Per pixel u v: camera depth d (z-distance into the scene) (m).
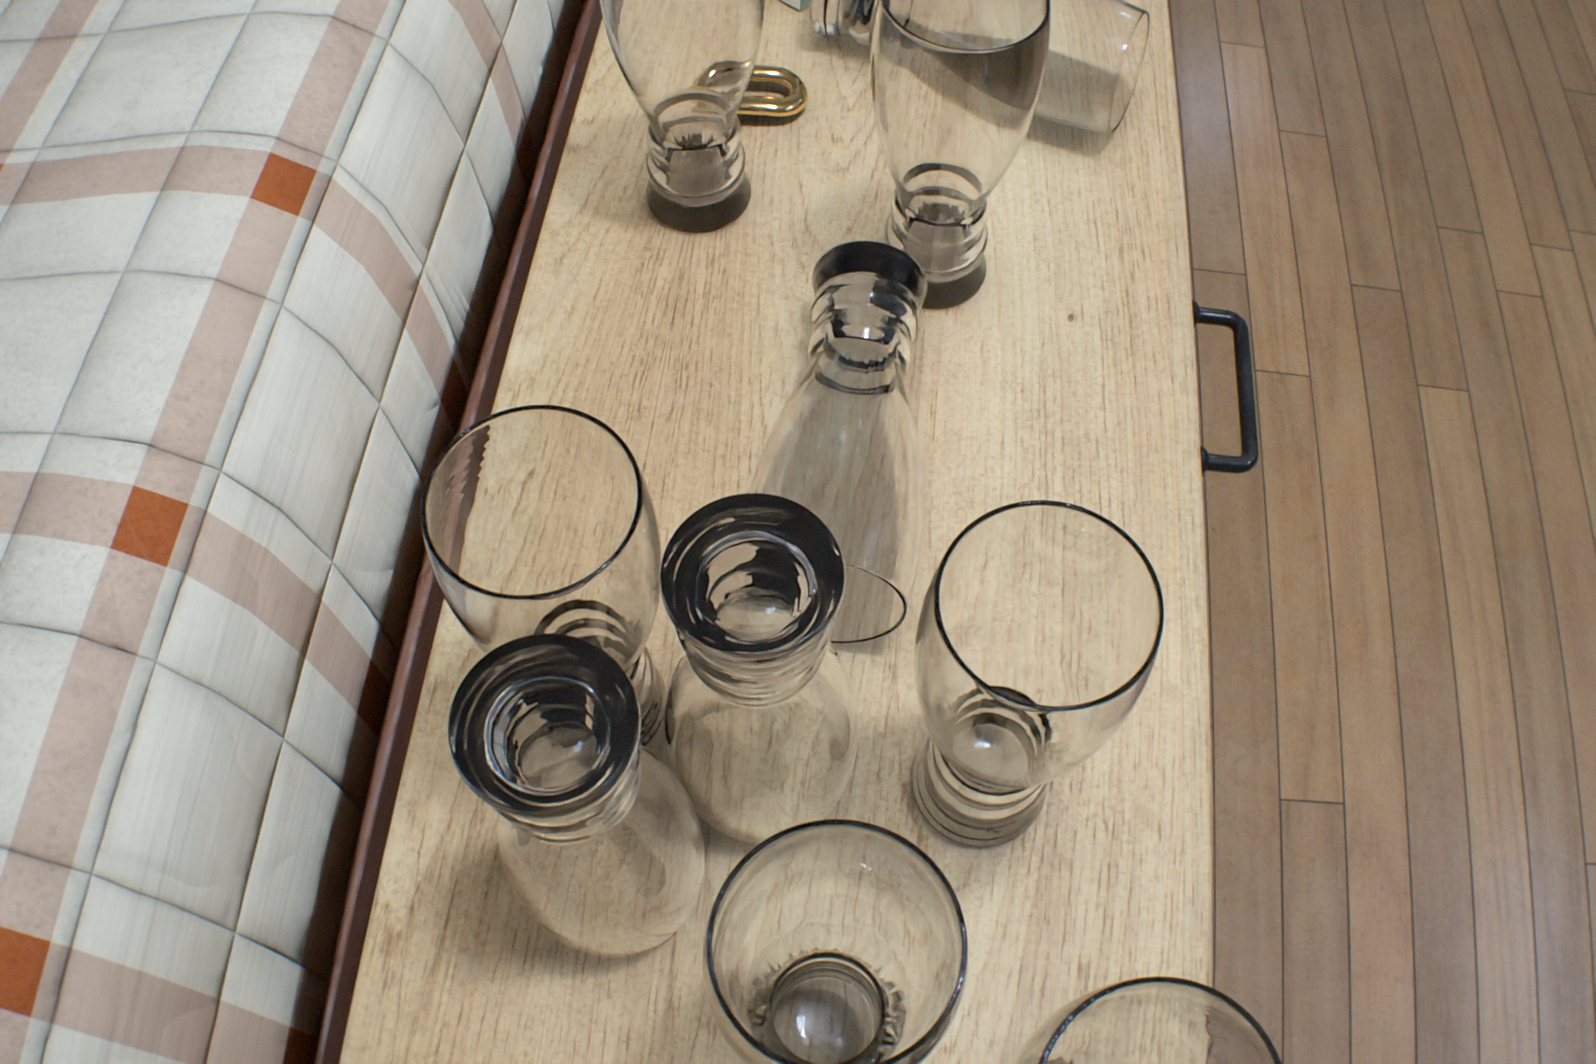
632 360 0.744
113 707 0.507
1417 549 1.203
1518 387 1.294
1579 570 1.191
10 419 0.563
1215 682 1.141
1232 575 1.191
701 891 0.602
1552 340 1.325
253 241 0.616
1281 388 1.290
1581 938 1.020
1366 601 1.178
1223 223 1.393
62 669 0.502
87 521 0.535
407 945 0.588
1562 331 1.330
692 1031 0.571
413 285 0.714
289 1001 0.594
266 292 0.610
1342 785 1.094
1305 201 1.411
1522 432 1.267
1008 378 0.738
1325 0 1.581
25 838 0.471
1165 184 0.810
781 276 0.773
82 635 0.511
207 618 0.550
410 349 0.716
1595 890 1.040
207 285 0.597
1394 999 1.003
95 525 0.534
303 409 0.616
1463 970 1.012
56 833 0.477
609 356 0.745
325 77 0.671
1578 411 1.280
